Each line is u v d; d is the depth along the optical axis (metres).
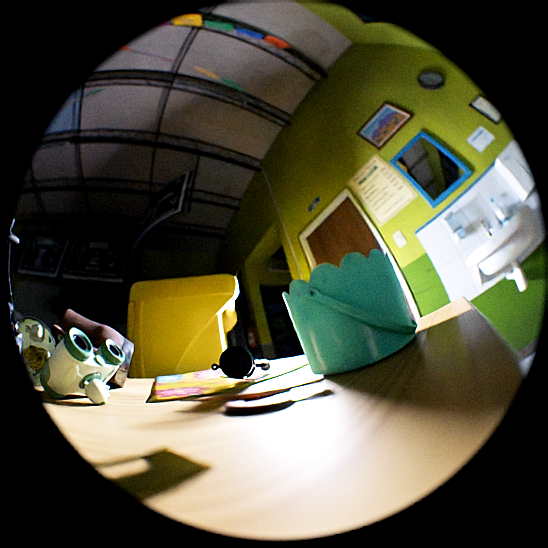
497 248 0.323
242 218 3.758
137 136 1.787
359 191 1.387
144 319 0.738
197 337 0.796
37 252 1.071
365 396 0.079
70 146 0.990
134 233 3.690
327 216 1.829
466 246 0.650
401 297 0.180
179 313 0.816
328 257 1.799
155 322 0.751
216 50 0.999
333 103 1.555
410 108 0.790
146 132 1.800
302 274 2.008
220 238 4.711
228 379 0.320
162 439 0.051
